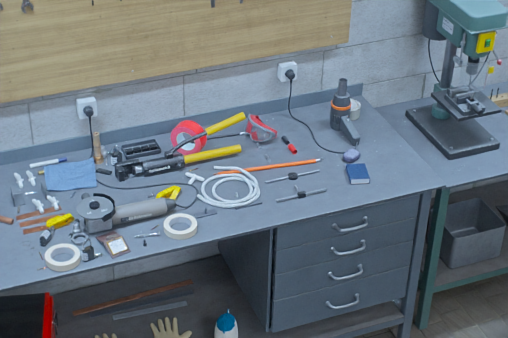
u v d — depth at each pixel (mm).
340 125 3918
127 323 3984
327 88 4104
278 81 3987
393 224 3739
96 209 3341
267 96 4008
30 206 3493
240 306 4080
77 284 4169
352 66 4091
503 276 4576
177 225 3422
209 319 4013
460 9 3696
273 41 3827
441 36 3992
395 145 3866
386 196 3588
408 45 4144
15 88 3517
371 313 4062
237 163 3741
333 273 3761
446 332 4265
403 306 4046
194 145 3776
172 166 3665
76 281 4158
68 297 4102
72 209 3484
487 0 3749
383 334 4247
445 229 4206
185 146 3777
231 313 4044
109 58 3595
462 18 3695
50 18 3421
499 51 4359
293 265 3655
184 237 3354
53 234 3367
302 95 4057
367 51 4078
